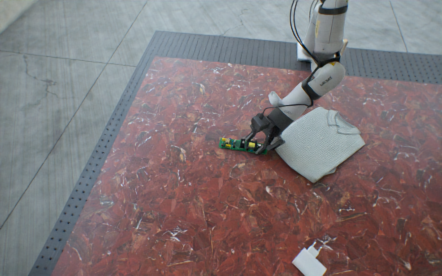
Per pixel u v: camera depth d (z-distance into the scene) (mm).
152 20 2788
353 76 1047
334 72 659
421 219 718
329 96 987
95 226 730
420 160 822
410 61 1089
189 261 673
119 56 2456
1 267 1440
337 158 817
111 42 2585
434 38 2483
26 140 1927
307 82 692
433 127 893
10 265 1444
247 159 841
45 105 2123
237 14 2810
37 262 683
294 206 749
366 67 1075
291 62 1104
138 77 1076
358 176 796
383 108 947
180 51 1165
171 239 706
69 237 715
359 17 2720
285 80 1042
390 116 925
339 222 719
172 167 831
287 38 2546
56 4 3027
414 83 1014
